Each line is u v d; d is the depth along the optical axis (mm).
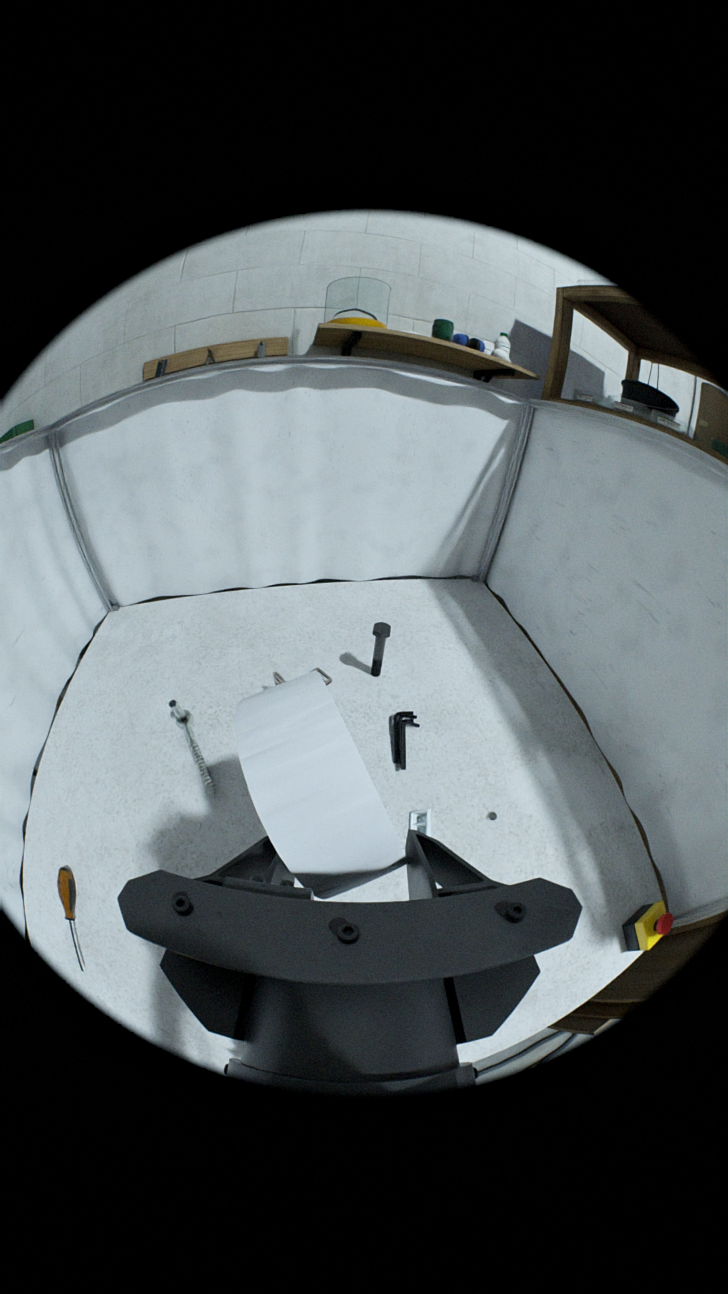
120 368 466
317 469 583
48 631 407
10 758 249
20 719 295
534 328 610
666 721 330
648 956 273
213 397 400
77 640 526
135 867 270
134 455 424
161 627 626
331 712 105
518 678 601
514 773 444
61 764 340
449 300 545
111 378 478
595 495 422
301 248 292
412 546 791
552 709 545
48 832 244
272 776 90
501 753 471
